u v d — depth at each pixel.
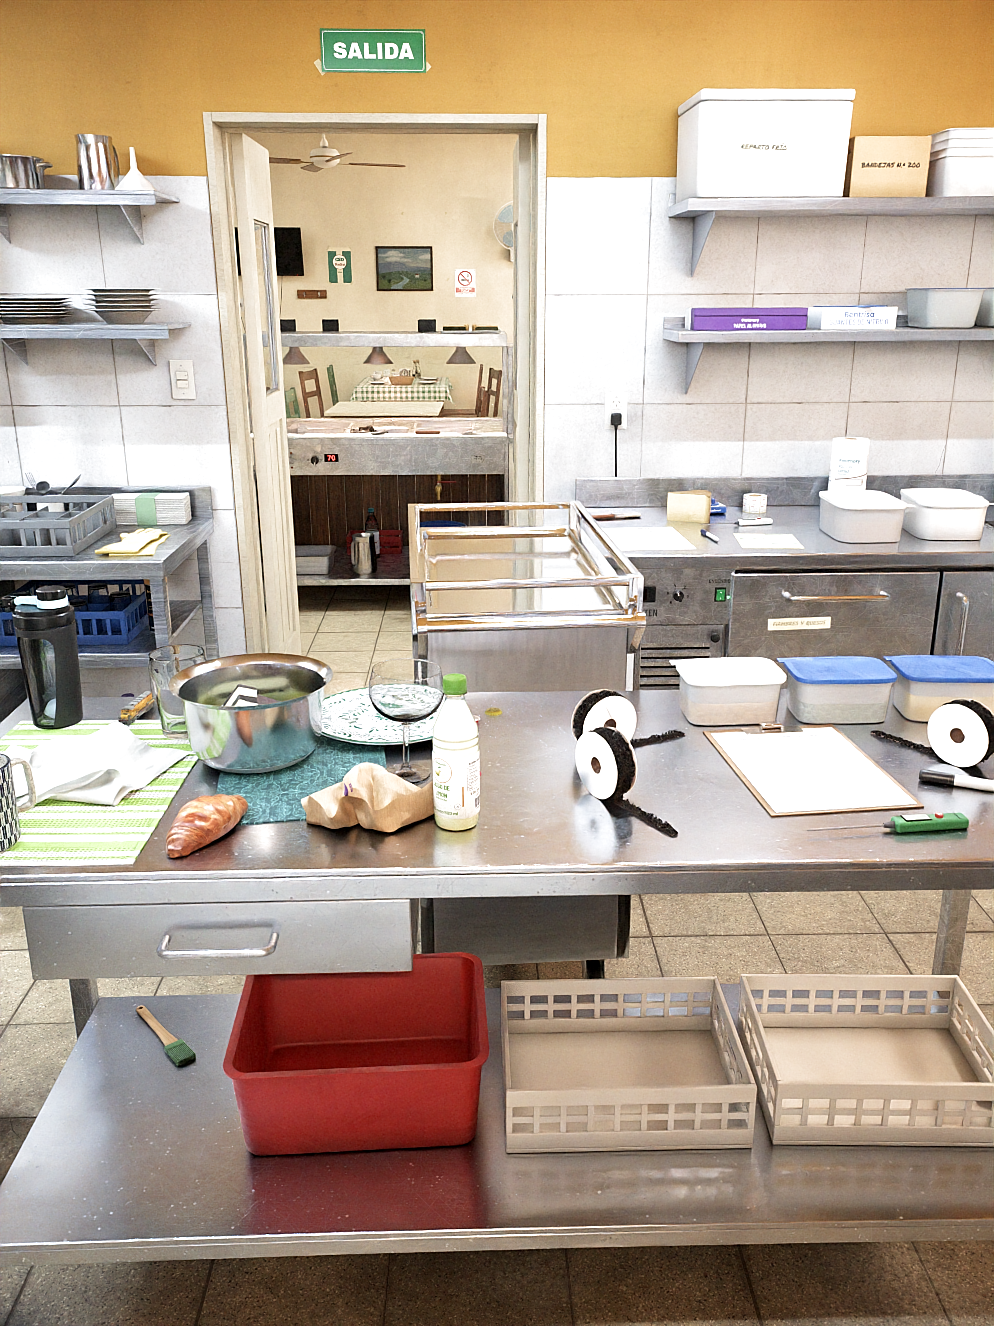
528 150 3.488
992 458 3.637
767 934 2.853
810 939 2.829
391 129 3.387
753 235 3.398
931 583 2.998
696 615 3.023
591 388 3.527
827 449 3.611
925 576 2.991
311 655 5.029
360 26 3.195
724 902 2.998
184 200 3.319
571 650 2.229
